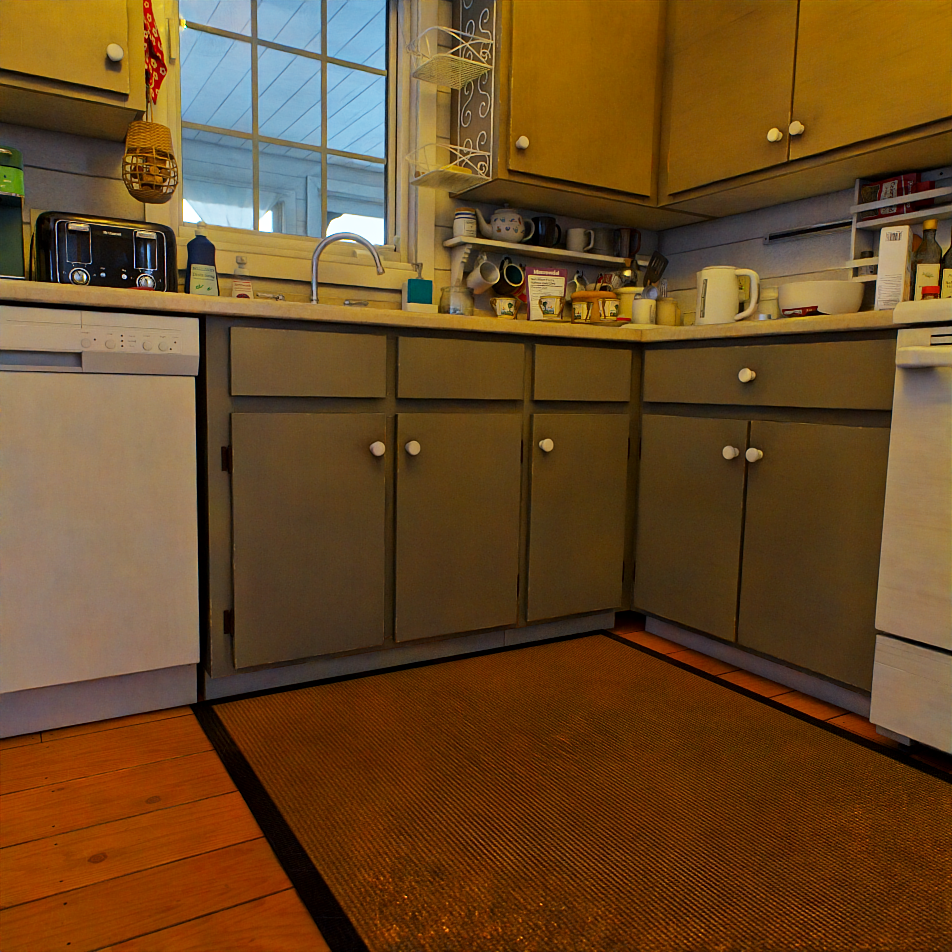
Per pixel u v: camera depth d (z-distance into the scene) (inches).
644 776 58.55
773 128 86.54
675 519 85.47
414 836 50.06
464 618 80.62
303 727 65.62
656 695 74.26
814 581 71.04
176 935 41.05
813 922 42.82
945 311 56.68
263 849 48.73
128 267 70.92
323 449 70.84
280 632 70.62
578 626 92.98
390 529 76.00
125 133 78.78
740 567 78.53
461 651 84.82
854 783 58.28
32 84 67.51
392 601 76.96
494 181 93.64
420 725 66.49
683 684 77.23
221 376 66.29
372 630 75.34
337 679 76.50
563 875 46.40
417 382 75.00
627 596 93.03
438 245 101.89
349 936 40.88
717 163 94.77
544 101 93.12
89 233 69.07
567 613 87.60
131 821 51.55
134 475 63.58
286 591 70.49
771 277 103.67
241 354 66.25
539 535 84.42
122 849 48.46
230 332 65.65
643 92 100.58
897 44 75.65
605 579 89.96
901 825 52.73
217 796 54.86
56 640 61.96
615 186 99.90
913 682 60.56
